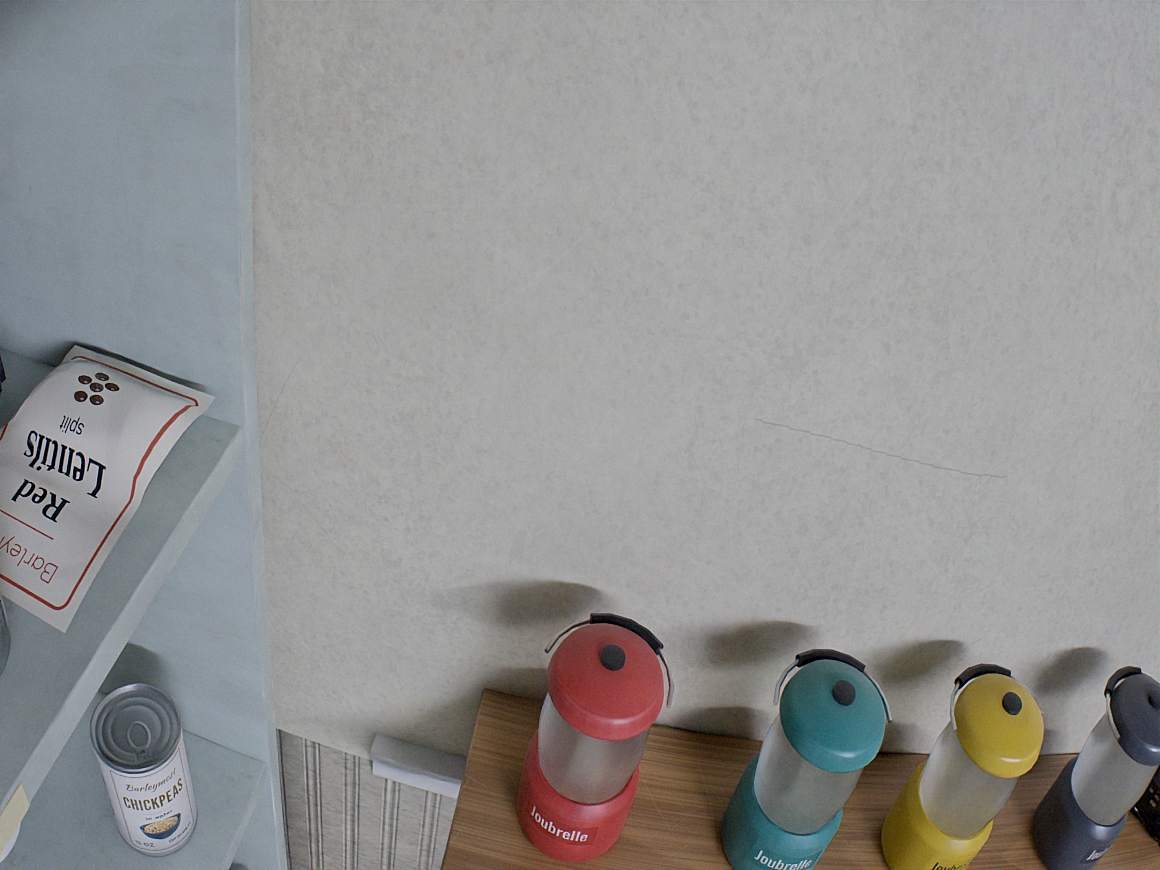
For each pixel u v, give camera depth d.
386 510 0.600
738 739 0.589
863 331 0.462
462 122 0.489
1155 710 0.381
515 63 0.469
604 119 0.466
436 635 0.631
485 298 0.522
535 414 0.541
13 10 0.488
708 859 0.501
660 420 0.518
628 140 0.466
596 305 0.504
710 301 0.484
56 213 0.531
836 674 0.463
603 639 0.496
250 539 0.580
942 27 0.394
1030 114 0.391
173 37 0.465
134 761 0.546
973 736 0.417
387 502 0.597
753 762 0.511
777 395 0.491
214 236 0.501
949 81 0.402
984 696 0.433
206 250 0.506
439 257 0.521
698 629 0.566
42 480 0.455
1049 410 0.440
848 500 0.501
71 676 0.365
